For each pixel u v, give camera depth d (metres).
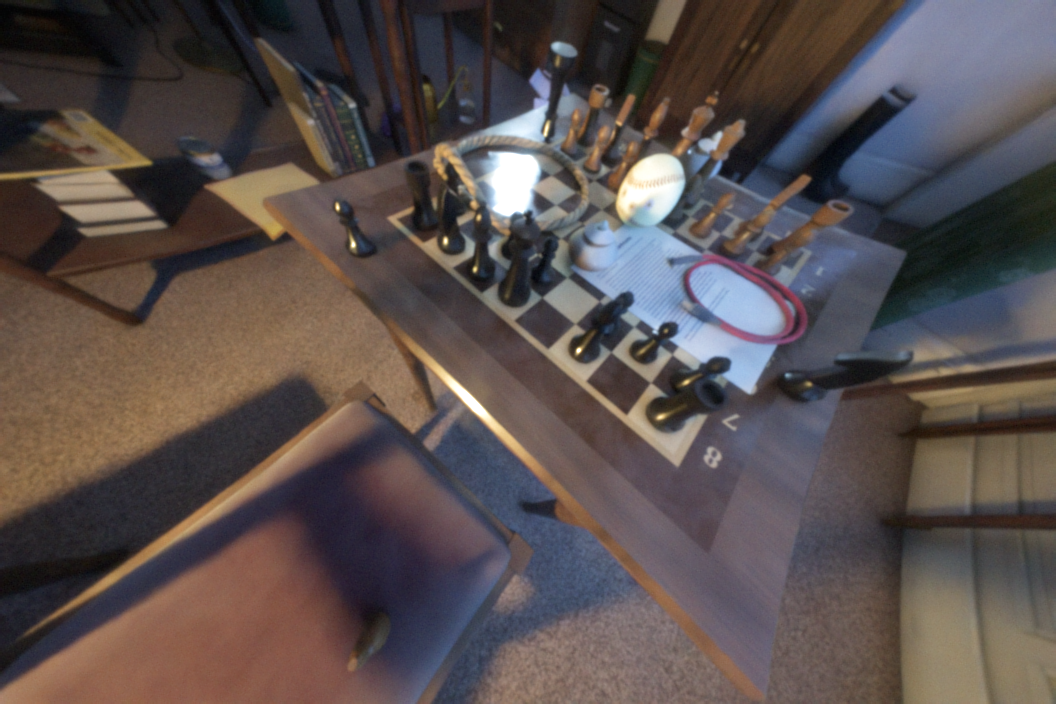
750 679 0.182
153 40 1.618
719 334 0.313
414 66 1.098
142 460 0.791
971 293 0.906
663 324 0.247
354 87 1.223
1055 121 1.568
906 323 1.246
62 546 0.712
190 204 0.974
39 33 1.401
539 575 0.776
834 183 1.944
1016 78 1.631
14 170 0.763
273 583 0.365
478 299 0.290
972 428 1.026
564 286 0.317
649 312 0.315
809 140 1.972
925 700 0.783
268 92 1.630
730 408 0.270
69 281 0.989
